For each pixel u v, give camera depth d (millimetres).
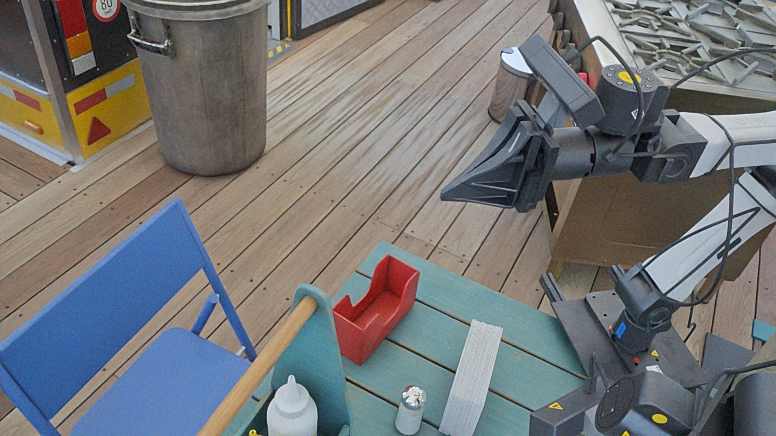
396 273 1010
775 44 1792
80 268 1975
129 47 2375
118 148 2467
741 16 1938
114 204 2218
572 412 566
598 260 1978
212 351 1247
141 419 1119
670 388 480
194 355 1235
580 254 1965
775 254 2364
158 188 2307
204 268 1174
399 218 2311
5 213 2128
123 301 1002
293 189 2378
